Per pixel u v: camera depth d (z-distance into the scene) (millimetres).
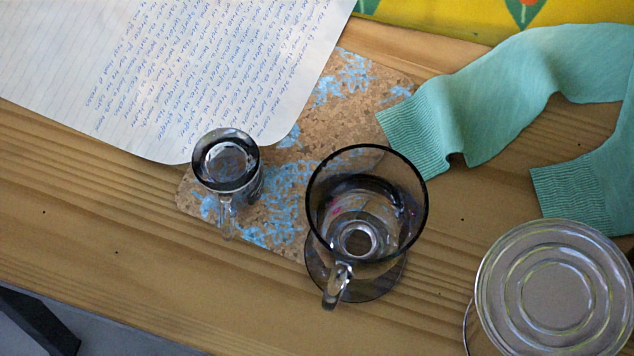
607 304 877
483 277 886
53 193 1035
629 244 1008
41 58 1068
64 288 1012
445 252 1011
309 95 1049
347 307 1000
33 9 1081
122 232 1024
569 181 1021
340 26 1066
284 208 1022
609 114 1041
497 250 890
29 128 1052
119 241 1022
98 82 1061
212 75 1059
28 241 1024
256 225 1019
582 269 885
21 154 1046
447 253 1011
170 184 1034
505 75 1050
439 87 1029
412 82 1050
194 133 1043
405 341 991
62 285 1012
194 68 1062
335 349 991
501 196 1023
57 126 1052
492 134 1036
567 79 1044
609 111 1041
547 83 1024
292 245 1013
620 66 1047
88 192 1034
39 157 1044
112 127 1049
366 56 1062
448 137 1004
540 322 875
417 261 1010
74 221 1028
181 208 1025
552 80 1026
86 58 1067
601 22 1059
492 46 1060
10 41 1073
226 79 1056
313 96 1049
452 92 1032
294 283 1007
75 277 1014
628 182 1020
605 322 873
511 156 1033
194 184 1030
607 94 1043
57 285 1012
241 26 1071
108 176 1038
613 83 1045
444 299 1000
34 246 1022
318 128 1041
